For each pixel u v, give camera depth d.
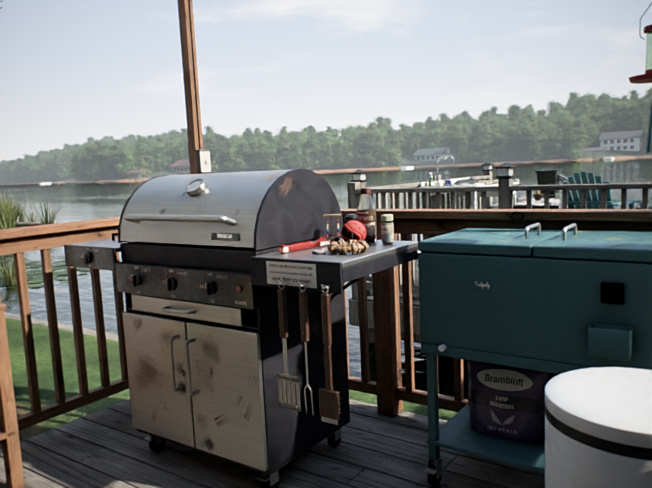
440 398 2.668
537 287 1.859
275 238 2.084
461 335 2.028
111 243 2.595
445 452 2.439
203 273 2.133
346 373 2.497
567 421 1.139
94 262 2.510
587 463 1.108
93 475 2.388
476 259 1.962
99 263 2.490
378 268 1.968
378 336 2.785
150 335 2.373
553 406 1.182
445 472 2.282
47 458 2.553
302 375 2.251
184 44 3.285
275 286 1.943
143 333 2.397
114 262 2.430
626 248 1.706
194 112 3.327
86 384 2.919
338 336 2.438
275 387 2.124
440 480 2.210
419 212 2.574
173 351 2.303
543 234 2.101
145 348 2.403
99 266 2.493
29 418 2.691
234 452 2.178
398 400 2.827
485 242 1.965
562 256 1.803
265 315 2.066
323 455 2.466
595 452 1.093
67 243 2.806
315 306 2.302
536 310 1.870
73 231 2.828
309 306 2.270
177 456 2.513
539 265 1.846
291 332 2.187
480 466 2.315
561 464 1.167
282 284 1.924
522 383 2.125
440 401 2.670
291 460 2.216
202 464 2.434
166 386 2.357
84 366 2.906
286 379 1.952
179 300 2.247
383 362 2.788
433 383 2.132
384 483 2.223
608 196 7.521
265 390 2.081
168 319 2.297
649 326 1.692
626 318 1.723
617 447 1.064
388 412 2.809
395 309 2.770
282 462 2.173
